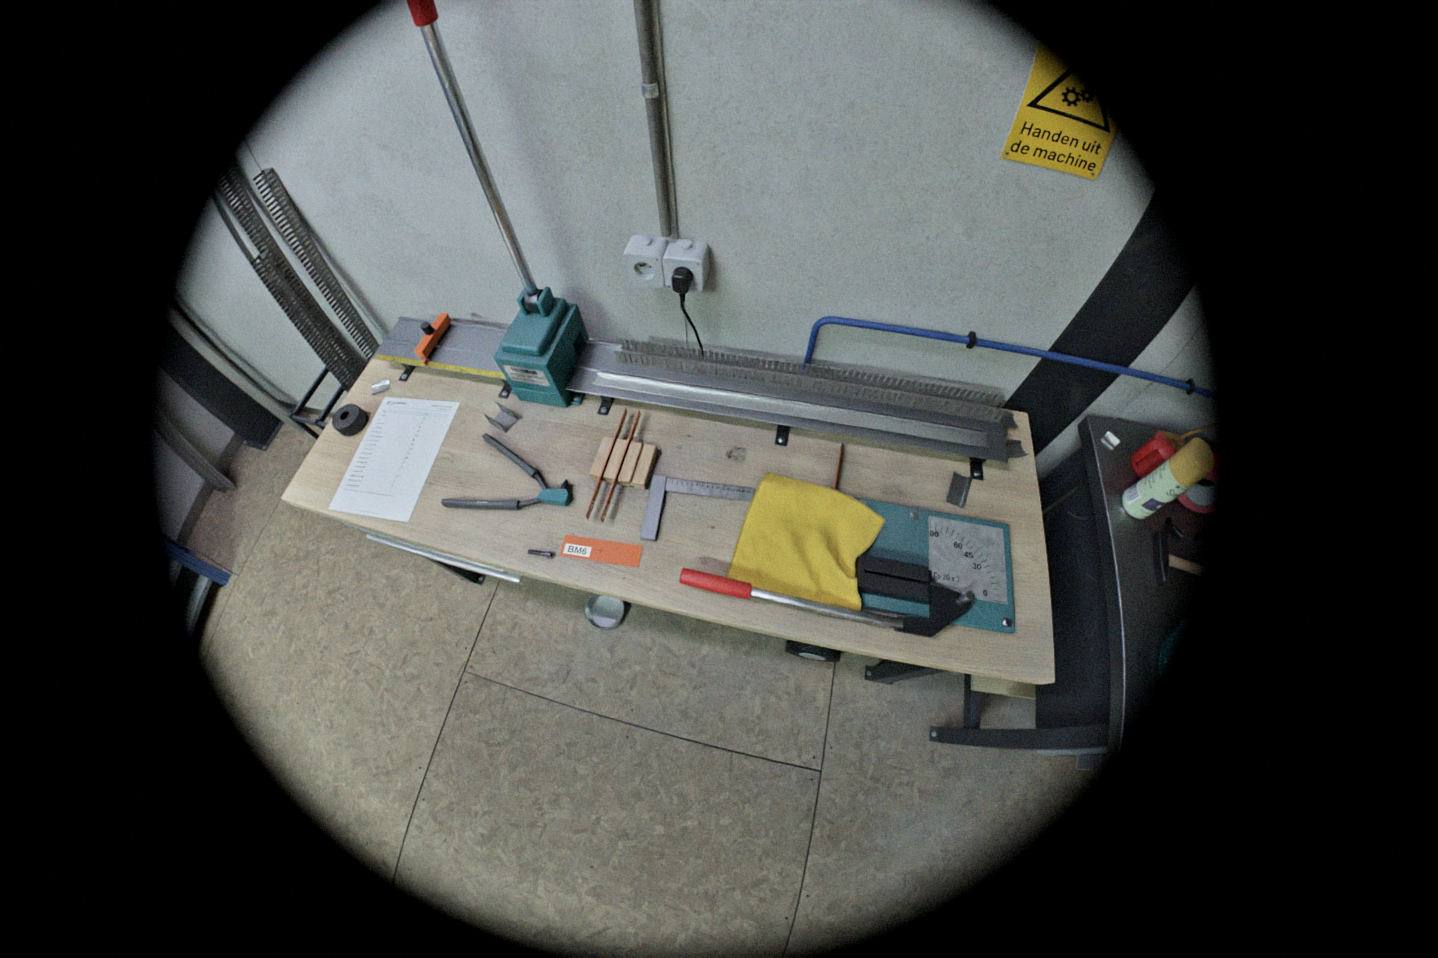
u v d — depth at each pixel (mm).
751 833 1242
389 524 903
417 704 1473
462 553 863
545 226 898
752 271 878
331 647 1580
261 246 1038
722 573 815
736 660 1504
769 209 761
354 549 1784
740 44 559
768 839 1230
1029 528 816
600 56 607
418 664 1543
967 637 729
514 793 1326
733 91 614
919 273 790
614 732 1411
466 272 1062
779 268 858
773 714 1412
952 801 1233
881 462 908
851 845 1202
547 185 816
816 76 571
